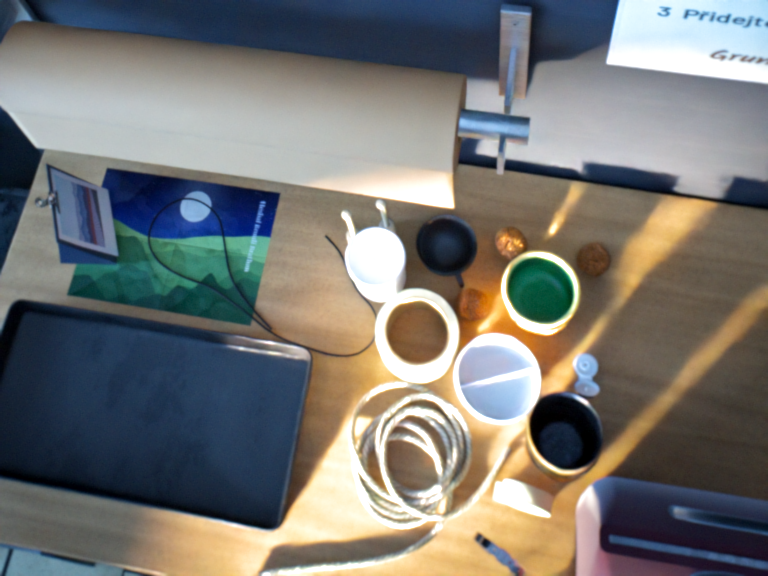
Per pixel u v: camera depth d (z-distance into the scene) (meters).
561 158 1.441
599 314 1.395
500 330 1.399
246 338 1.393
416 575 1.283
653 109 1.266
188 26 1.319
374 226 1.483
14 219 1.933
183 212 1.526
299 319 1.436
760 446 1.306
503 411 1.346
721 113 1.242
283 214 1.507
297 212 1.506
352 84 1.144
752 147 1.301
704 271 1.406
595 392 1.325
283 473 1.347
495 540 1.290
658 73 1.190
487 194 1.486
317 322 1.431
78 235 1.437
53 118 1.242
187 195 1.538
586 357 1.351
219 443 1.372
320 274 1.461
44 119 1.250
